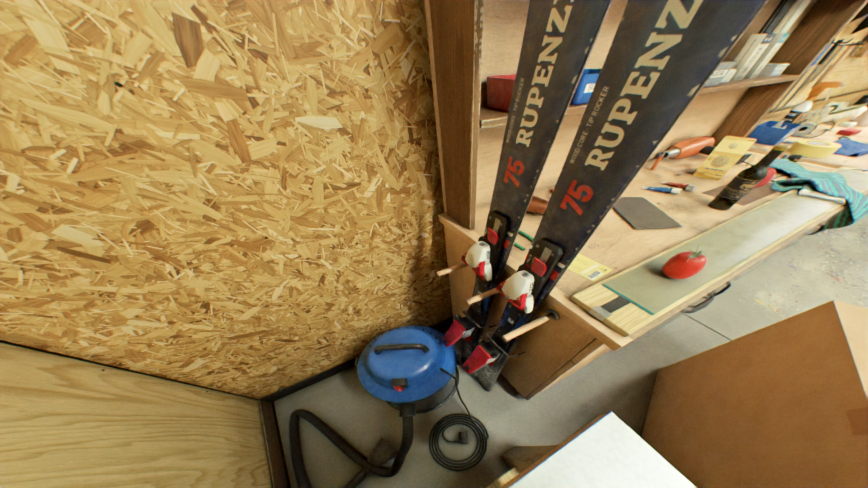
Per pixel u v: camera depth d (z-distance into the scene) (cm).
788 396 59.9
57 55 29.8
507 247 52.6
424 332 88.7
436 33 41.0
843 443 46.1
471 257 55.6
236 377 90.4
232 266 59.0
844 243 195.6
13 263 41.3
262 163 47.0
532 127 36.1
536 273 45.8
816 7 81.3
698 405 84.5
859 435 44.9
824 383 54.8
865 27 106.1
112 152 37.4
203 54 34.7
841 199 72.4
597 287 49.7
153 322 60.2
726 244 58.9
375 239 73.1
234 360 83.3
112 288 50.7
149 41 32.0
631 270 52.8
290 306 77.1
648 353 129.9
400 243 79.0
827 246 193.2
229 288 62.9
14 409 45.0
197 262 54.7
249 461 84.9
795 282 165.6
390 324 113.7
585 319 46.1
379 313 102.9
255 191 49.8
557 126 33.5
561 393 115.8
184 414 73.8
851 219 78.0
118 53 31.6
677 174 92.6
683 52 21.7
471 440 102.7
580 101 54.6
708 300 62.6
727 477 61.4
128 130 36.6
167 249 50.2
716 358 90.5
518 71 34.3
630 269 53.4
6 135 32.2
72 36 29.4
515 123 38.1
